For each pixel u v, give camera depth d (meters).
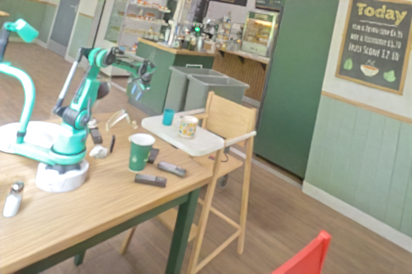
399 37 2.526
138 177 1.040
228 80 2.740
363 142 2.536
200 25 7.663
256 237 1.997
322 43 3.055
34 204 0.830
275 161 3.096
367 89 2.602
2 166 0.962
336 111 2.710
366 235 2.295
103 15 5.519
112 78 5.117
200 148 1.430
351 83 2.687
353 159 2.554
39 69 4.684
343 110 2.678
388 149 2.422
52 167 0.928
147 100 3.793
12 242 0.697
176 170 1.142
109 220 0.836
